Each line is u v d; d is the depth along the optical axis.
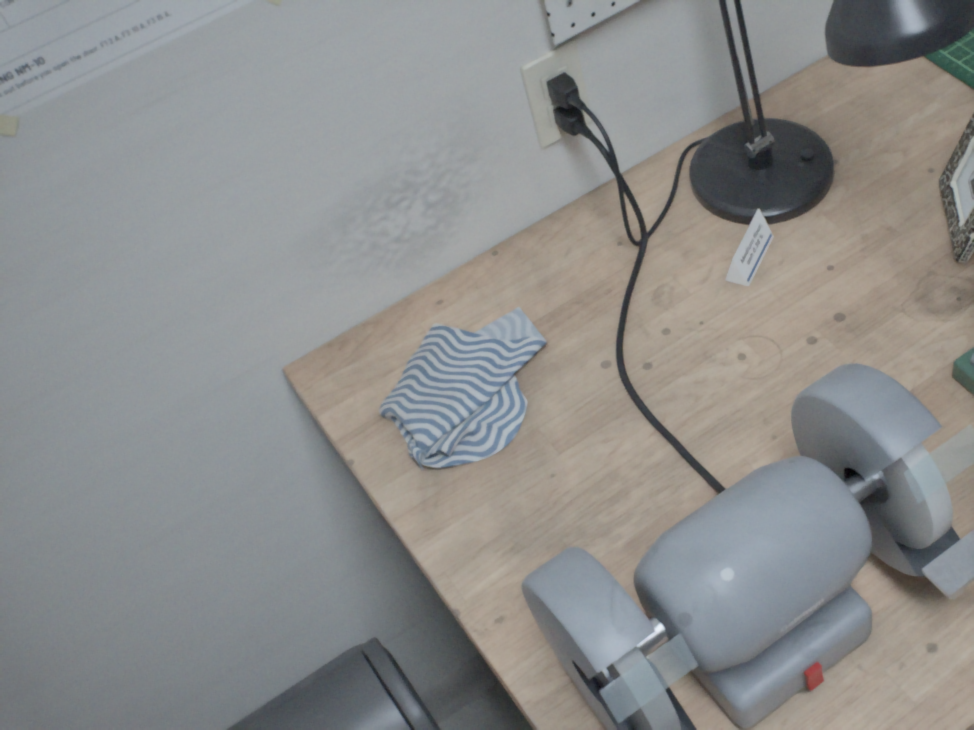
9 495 1.263
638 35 1.391
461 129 1.322
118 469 1.328
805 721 1.066
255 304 1.301
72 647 1.452
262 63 1.134
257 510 1.497
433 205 1.364
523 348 1.331
